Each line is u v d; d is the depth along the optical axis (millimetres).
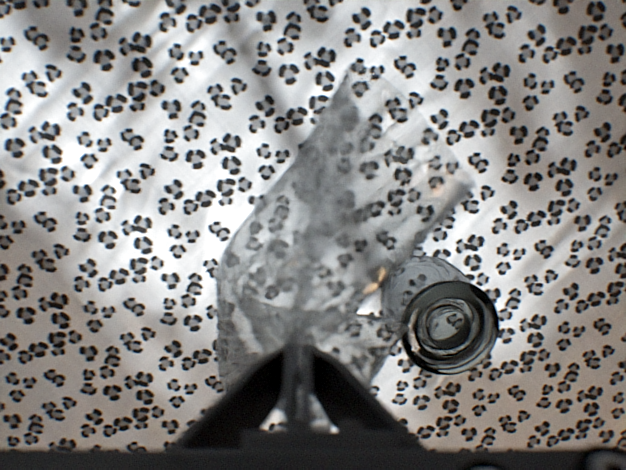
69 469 57
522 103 344
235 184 345
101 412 380
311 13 322
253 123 336
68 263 351
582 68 341
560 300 381
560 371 396
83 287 356
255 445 64
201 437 100
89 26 316
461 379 392
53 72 321
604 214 367
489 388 395
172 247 353
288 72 330
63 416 379
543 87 342
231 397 106
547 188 359
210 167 341
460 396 396
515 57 336
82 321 362
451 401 396
